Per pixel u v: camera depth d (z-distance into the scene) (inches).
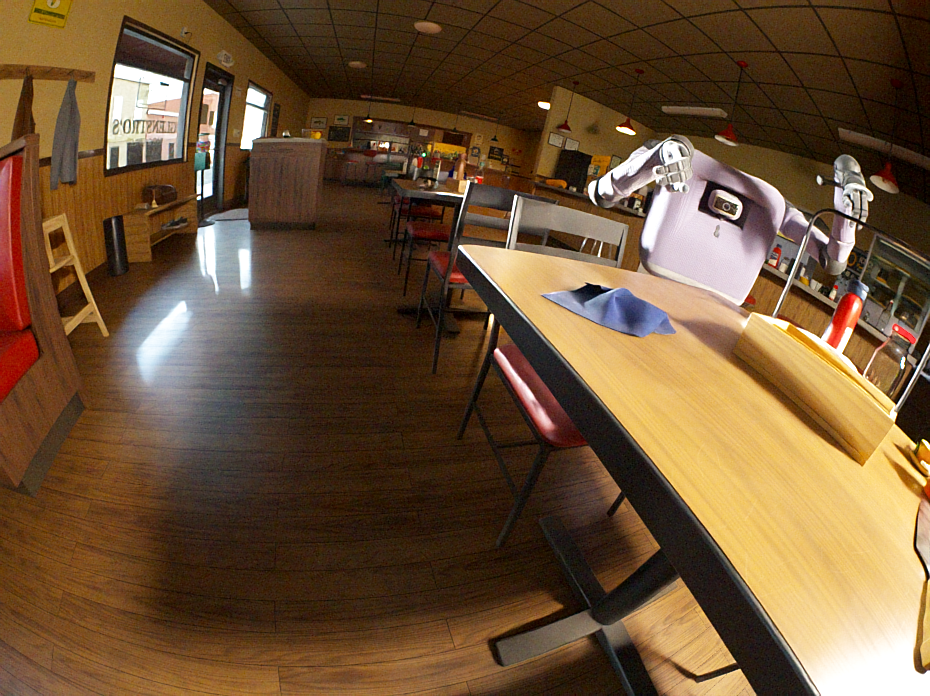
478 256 19.06
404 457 42.29
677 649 23.62
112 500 21.34
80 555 13.88
